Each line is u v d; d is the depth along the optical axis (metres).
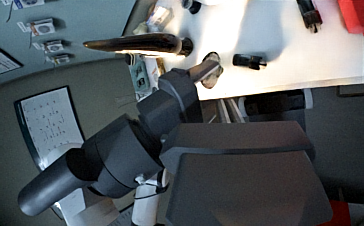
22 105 0.395
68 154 0.068
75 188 0.065
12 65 0.240
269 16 0.149
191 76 0.123
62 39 0.334
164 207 1.059
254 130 0.061
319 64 0.111
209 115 0.184
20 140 0.378
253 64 0.190
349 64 0.067
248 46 0.207
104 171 0.084
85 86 0.688
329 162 0.465
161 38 0.220
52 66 0.471
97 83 0.744
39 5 0.143
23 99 0.400
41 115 0.482
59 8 0.198
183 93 0.106
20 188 0.314
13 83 0.351
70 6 0.216
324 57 0.101
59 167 0.058
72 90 0.630
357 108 0.272
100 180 0.082
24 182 0.346
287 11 0.120
